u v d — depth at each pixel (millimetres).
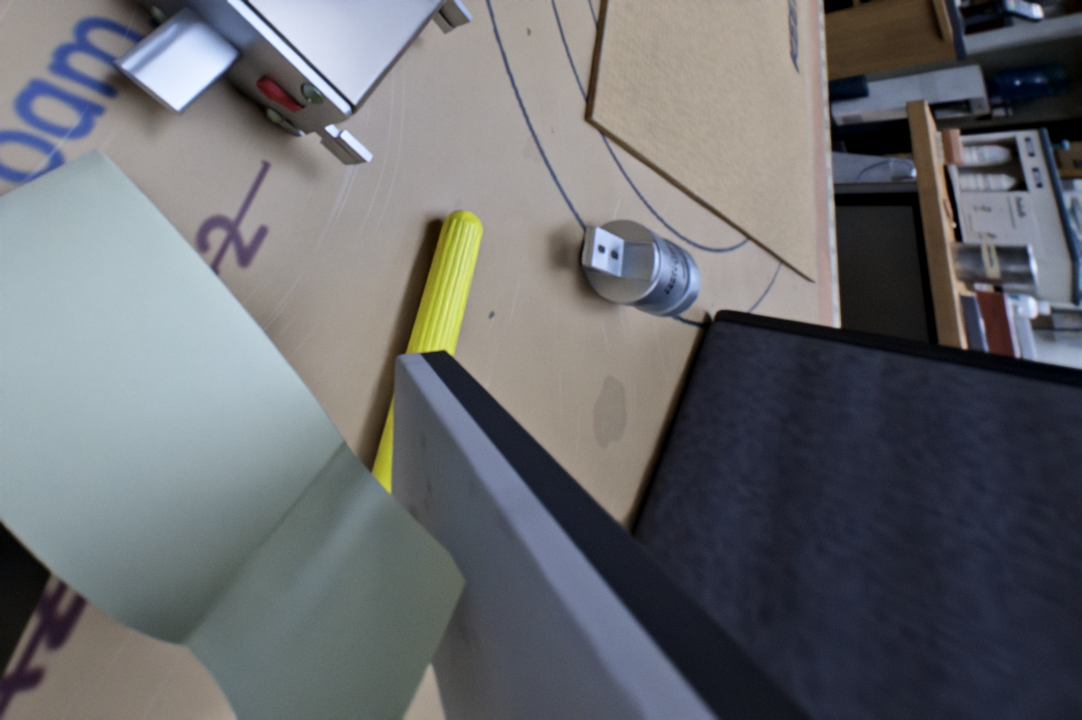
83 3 80
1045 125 3586
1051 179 1100
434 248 121
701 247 223
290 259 96
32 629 66
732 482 150
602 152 178
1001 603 105
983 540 114
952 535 117
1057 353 1249
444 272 107
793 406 161
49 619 67
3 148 71
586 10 185
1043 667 95
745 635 120
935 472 129
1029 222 1096
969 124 3889
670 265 142
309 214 100
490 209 136
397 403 58
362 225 108
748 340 191
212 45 77
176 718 74
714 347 196
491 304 131
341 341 101
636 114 191
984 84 3613
